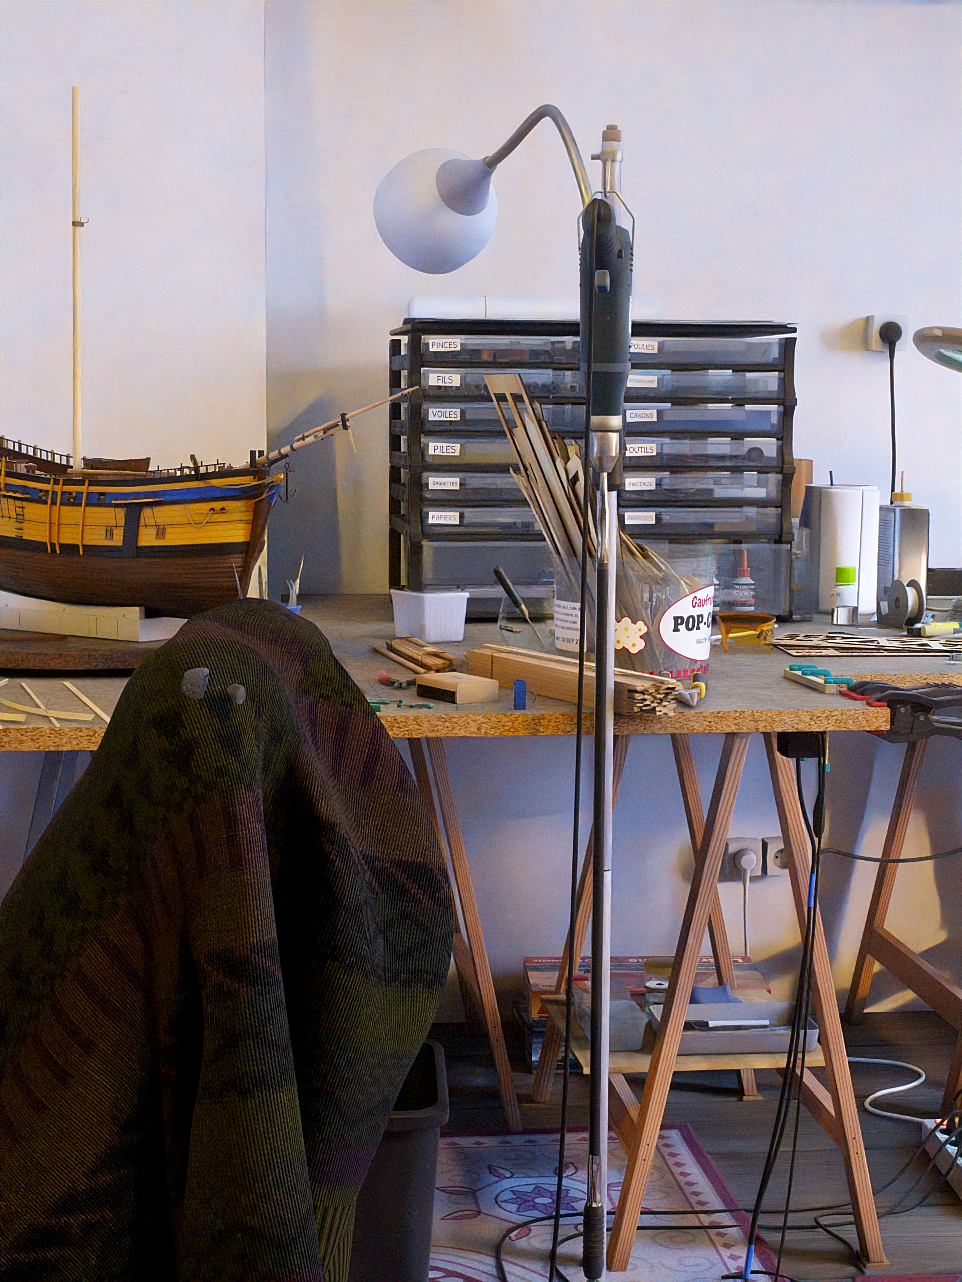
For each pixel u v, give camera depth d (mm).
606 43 3887
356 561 3935
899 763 4092
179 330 3574
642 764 4036
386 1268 2504
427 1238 2523
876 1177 3256
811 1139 3422
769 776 4066
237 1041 1754
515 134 2523
